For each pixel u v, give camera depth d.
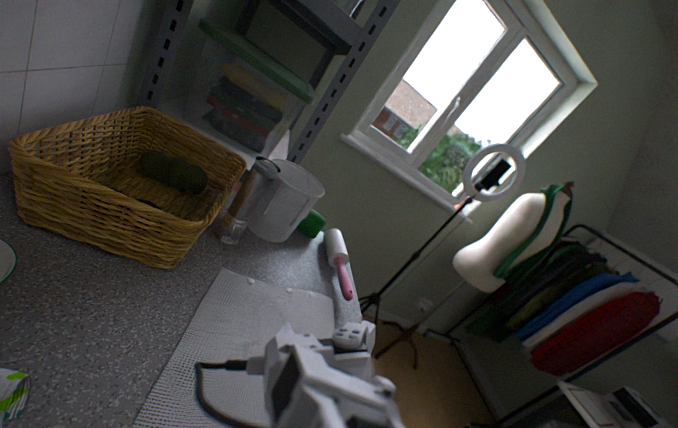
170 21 0.516
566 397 1.350
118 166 0.491
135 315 0.325
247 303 0.433
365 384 0.149
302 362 0.134
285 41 1.123
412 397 1.730
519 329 1.807
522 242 1.431
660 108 1.540
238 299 0.425
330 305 0.550
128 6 0.431
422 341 2.295
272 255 0.564
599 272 1.611
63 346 0.266
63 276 0.312
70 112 0.425
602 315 1.432
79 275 0.322
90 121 0.383
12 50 0.292
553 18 1.241
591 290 1.512
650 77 1.462
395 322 2.049
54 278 0.305
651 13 1.290
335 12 0.551
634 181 1.783
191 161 0.572
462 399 2.013
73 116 0.436
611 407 1.453
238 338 0.375
